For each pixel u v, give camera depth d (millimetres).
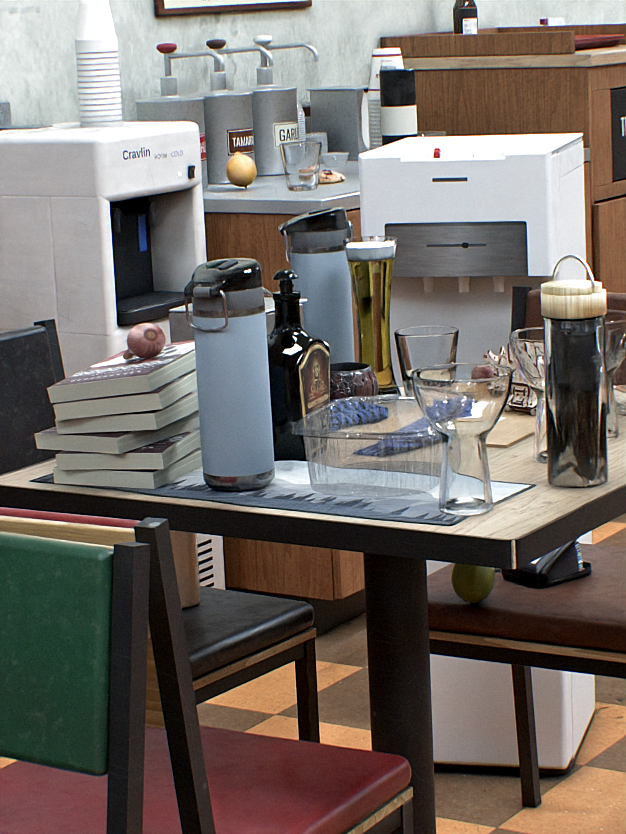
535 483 2415
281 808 2251
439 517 2279
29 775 2379
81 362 4062
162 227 4261
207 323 2396
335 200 4216
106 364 2588
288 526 2316
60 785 2345
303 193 4324
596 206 5197
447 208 3400
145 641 1878
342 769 2355
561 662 2895
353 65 5330
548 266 3378
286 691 4087
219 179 4612
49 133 4024
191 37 4769
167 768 2383
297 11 5108
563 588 3012
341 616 4501
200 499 2409
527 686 3398
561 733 3554
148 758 2416
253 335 2401
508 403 2793
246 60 4950
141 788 1889
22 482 2538
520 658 2925
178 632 1973
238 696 4070
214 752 2426
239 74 4931
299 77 5136
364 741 3797
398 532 2242
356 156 5052
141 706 1880
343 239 2945
